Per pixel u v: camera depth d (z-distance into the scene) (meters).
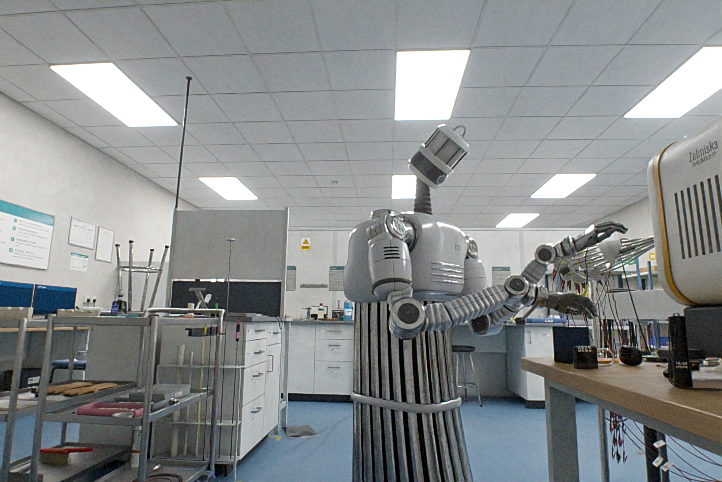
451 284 1.364
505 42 3.237
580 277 1.442
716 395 0.577
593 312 1.150
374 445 1.323
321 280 5.235
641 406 0.597
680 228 0.766
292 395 4.485
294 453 2.739
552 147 5.209
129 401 1.789
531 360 1.086
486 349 4.906
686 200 0.745
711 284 0.694
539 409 4.158
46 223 4.583
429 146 1.436
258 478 2.298
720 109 4.165
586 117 4.415
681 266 0.758
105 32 3.158
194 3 2.857
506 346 4.896
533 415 3.895
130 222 6.159
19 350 1.537
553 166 5.855
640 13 2.880
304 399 4.470
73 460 2.066
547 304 1.162
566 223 9.301
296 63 3.553
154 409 1.684
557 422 1.064
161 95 4.086
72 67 3.586
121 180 5.942
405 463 1.235
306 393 4.412
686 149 0.745
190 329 1.801
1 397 1.893
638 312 1.649
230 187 6.969
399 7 2.888
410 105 4.208
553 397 1.076
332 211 8.530
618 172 6.041
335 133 4.911
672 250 0.783
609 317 1.795
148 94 4.059
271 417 2.966
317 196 7.485
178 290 3.455
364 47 3.330
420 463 1.209
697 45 3.189
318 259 5.284
